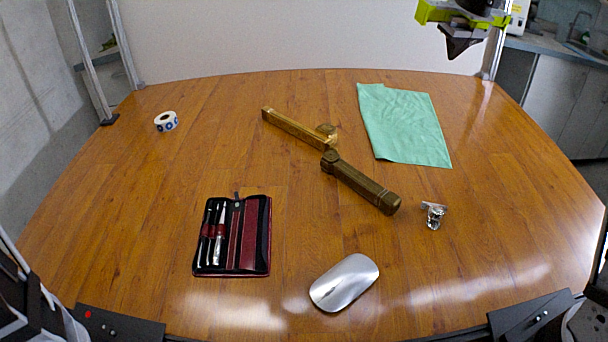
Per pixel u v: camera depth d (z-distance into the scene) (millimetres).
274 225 482
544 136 665
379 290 384
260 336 337
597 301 163
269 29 882
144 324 313
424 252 426
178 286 390
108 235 458
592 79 1082
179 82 981
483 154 605
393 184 544
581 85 1119
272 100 812
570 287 327
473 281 375
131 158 640
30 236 439
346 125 701
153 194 542
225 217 486
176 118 736
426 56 936
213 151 642
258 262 424
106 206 516
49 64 856
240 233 466
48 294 186
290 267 420
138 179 579
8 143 670
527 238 419
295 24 872
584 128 1334
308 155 618
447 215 479
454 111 755
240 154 629
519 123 715
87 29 1078
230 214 497
